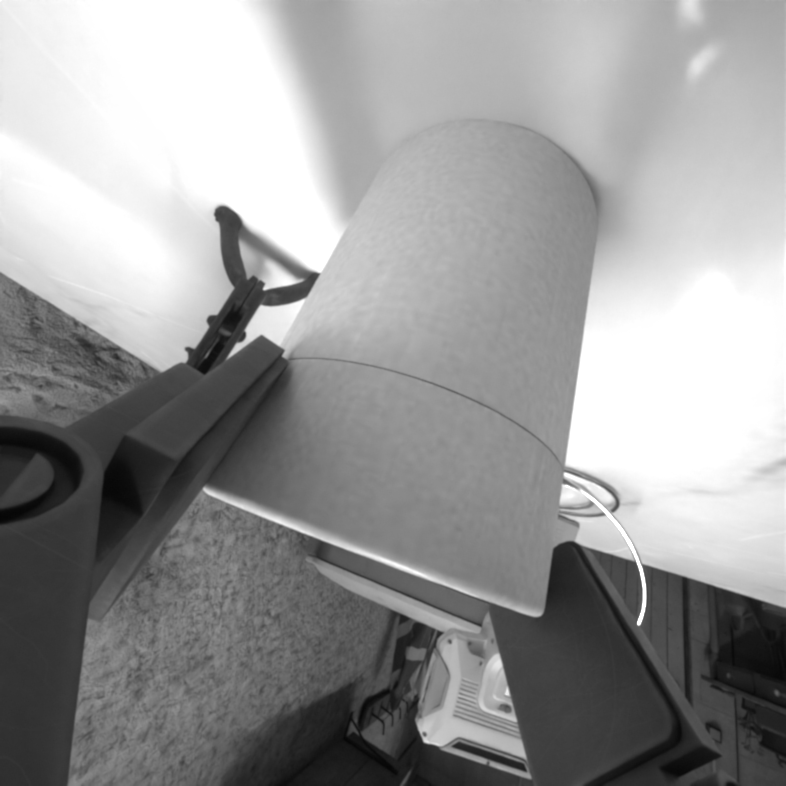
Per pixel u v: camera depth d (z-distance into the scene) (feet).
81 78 0.413
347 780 4.170
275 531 3.091
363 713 5.493
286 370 0.233
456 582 0.170
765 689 6.904
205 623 2.549
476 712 1.258
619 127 0.288
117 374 1.821
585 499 1.153
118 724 2.111
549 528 0.222
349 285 0.249
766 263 0.343
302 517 0.172
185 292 0.797
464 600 2.546
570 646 0.243
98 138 0.483
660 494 0.915
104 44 0.369
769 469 0.650
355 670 5.119
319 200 0.450
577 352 0.282
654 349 0.485
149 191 0.541
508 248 0.250
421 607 2.590
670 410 0.592
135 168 0.508
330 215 0.466
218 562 2.570
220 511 2.532
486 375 0.210
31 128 0.509
